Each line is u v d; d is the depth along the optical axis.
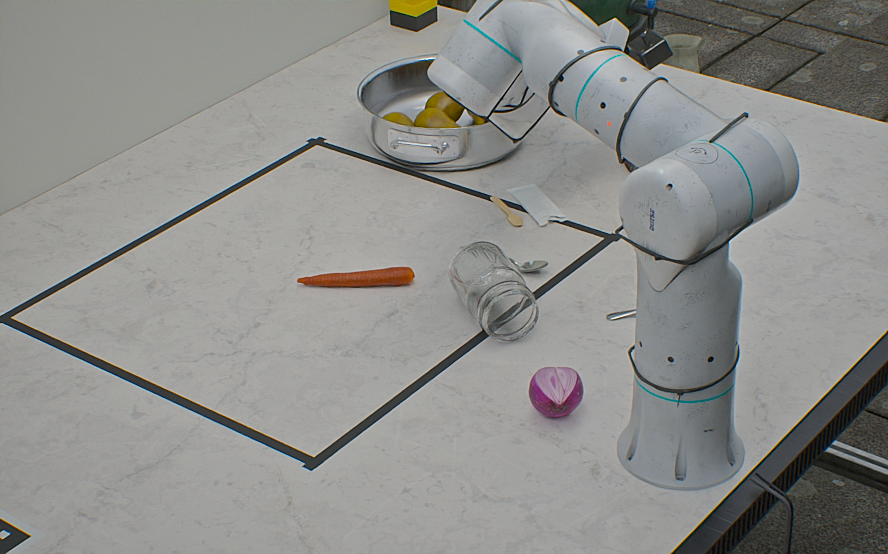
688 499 2.119
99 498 2.156
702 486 2.134
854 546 3.408
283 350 2.430
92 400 2.339
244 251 2.671
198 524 2.107
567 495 2.133
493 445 2.225
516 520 2.095
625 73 2.098
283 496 2.149
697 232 1.938
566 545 2.052
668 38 5.177
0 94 2.718
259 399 2.329
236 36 3.119
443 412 2.291
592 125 2.119
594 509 2.108
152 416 2.303
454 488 2.152
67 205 2.816
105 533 2.098
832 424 2.272
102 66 2.876
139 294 2.571
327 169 2.896
